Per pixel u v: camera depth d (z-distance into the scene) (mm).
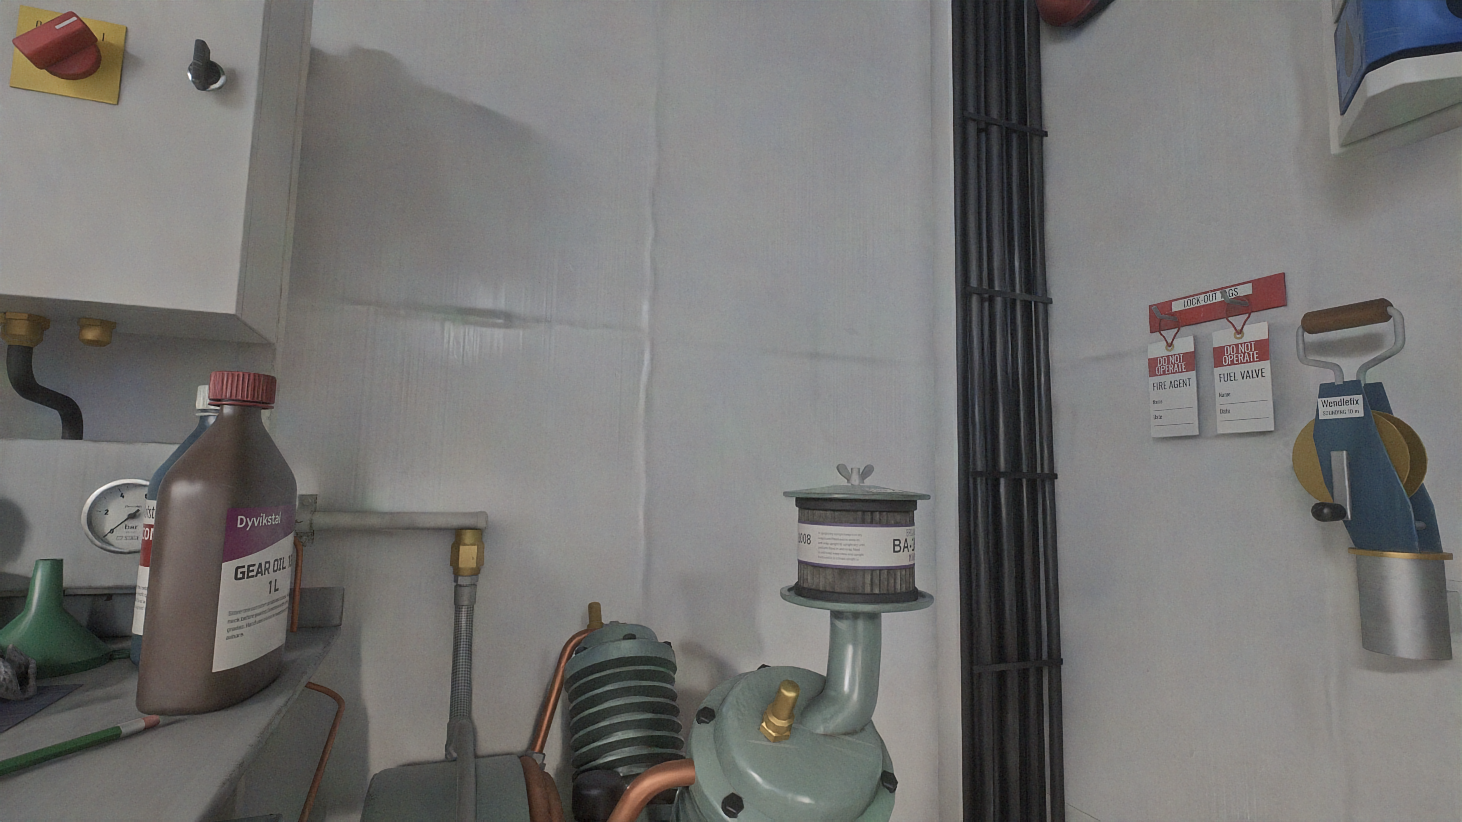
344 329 900
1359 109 665
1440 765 726
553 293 999
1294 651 856
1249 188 936
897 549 557
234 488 475
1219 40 986
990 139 1234
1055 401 1218
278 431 864
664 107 1085
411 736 885
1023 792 1161
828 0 1212
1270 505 890
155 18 600
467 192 970
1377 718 777
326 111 916
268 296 701
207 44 612
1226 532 939
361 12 942
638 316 1040
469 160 974
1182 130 1029
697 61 1113
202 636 458
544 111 1018
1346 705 804
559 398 989
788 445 1108
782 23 1175
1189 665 975
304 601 724
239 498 477
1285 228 892
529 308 985
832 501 558
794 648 1080
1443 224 748
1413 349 766
